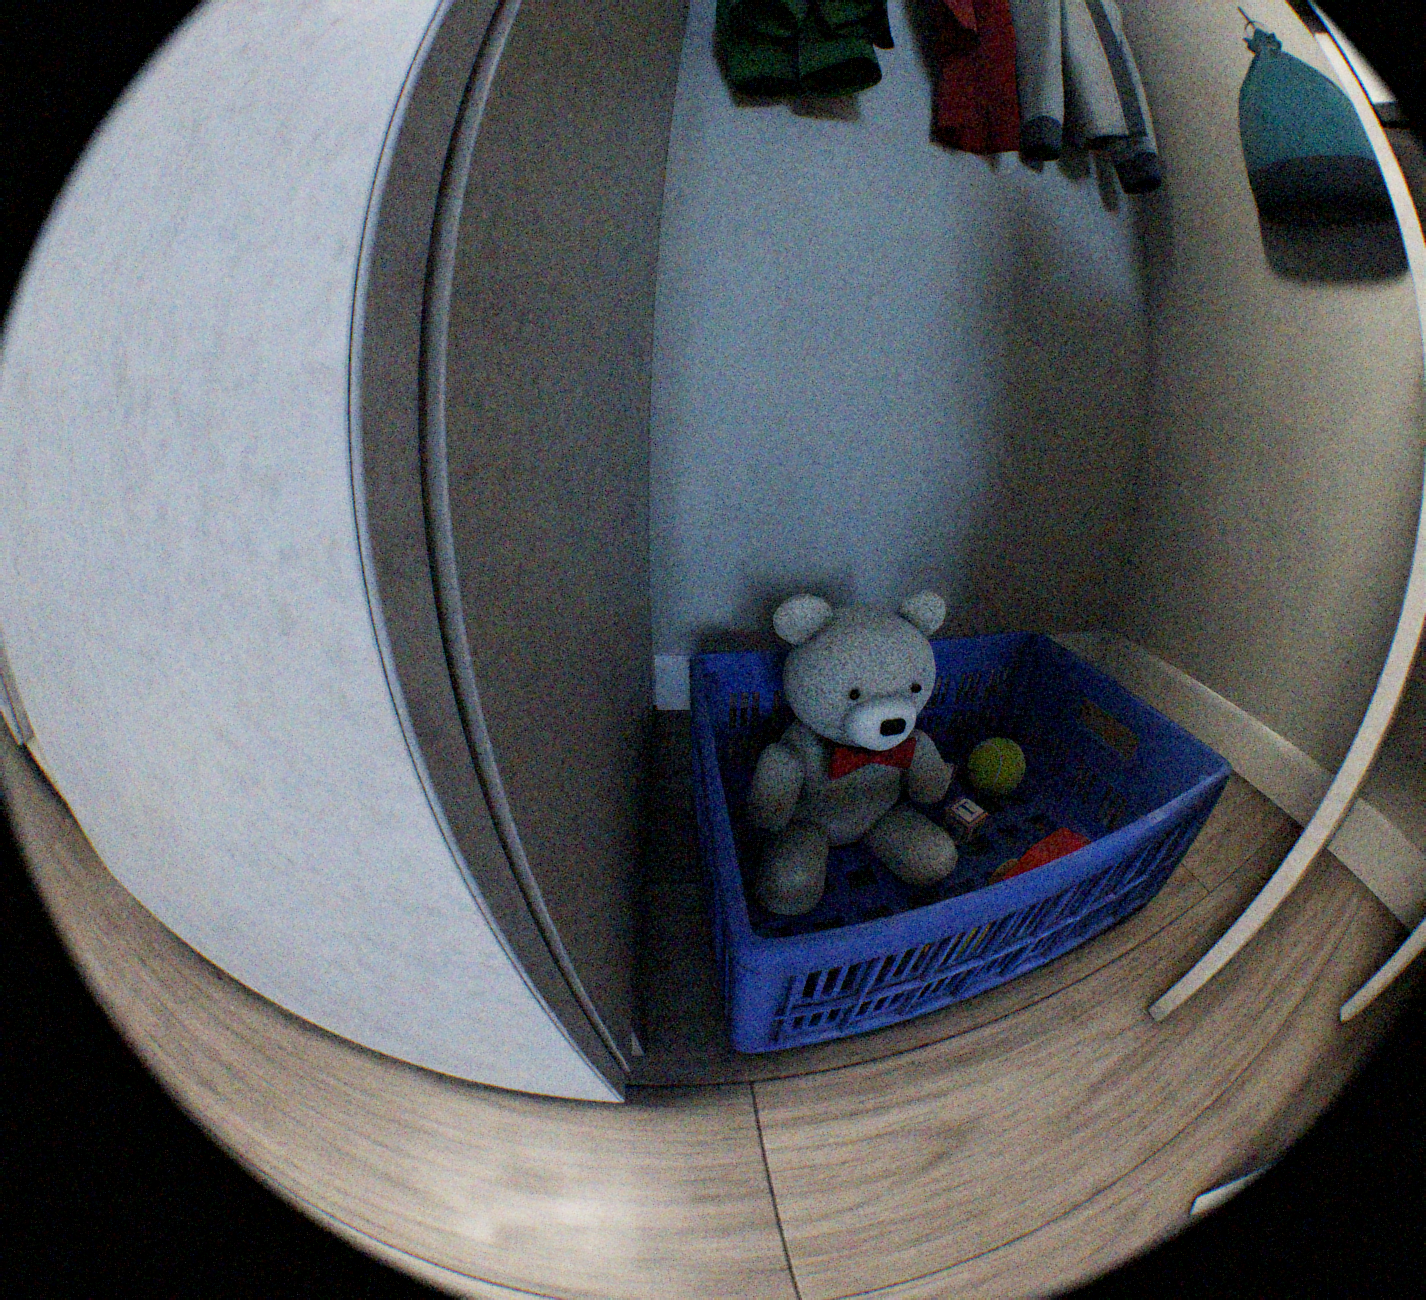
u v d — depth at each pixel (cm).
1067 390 60.9
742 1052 20.7
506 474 9.8
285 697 5.5
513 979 8.2
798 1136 15.1
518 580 10.9
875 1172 11.8
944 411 59.4
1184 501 57.9
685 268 49.9
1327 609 31.3
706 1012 24.9
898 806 38.9
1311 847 11.1
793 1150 14.1
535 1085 11.7
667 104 35.2
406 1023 9.3
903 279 53.5
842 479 60.1
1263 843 29.1
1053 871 19.5
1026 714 51.5
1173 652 59.8
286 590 5.0
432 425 6.6
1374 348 18.4
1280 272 30.2
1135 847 21.3
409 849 6.6
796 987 17.8
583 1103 16.1
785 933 32.3
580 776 16.4
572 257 13.3
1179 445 57.8
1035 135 43.6
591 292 16.9
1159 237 51.1
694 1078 19.4
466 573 7.9
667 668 62.8
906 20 39.5
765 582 62.6
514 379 9.8
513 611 10.4
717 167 46.3
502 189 6.9
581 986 11.6
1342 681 27.6
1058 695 46.4
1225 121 25.8
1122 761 36.0
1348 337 22.3
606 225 17.8
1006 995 24.1
